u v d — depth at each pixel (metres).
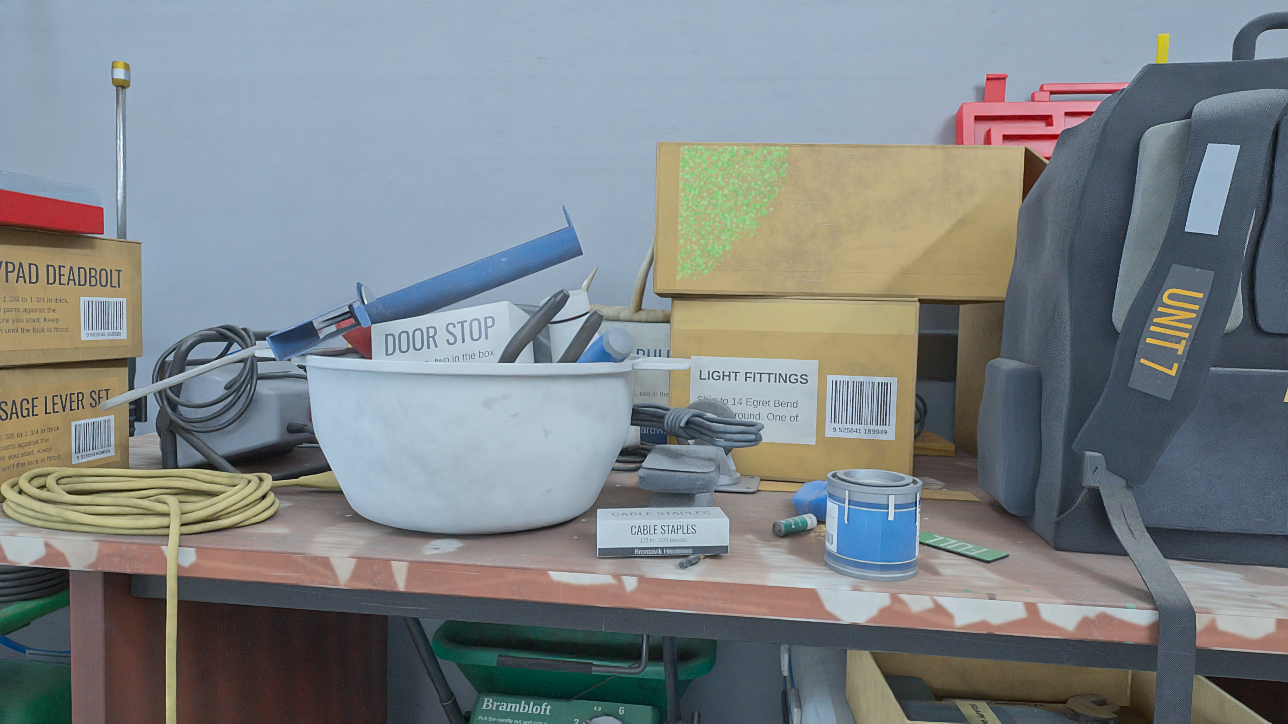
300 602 0.704
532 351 0.773
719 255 0.939
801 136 1.386
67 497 0.687
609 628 0.670
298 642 1.011
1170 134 0.642
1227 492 0.646
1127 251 0.656
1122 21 1.313
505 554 0.641
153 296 1.555
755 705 1.450
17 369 0.778
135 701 0.737
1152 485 0.655
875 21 1.361
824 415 0.936
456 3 1.450
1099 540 0.681
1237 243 0.583
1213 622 0.553
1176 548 0.667
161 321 1.556
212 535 0.675
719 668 1.454
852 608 0.584
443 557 0.630
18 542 0.667
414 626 0.946
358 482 0.674
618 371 0.678
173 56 1.524
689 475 0.695
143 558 0.654
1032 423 0.736
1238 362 0.649
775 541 0.697
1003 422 0.751
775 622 0.652
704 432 0.718
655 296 1.433
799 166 0.929
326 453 0.697
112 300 0.876
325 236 1.505
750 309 0.949
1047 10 1.326
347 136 1.489
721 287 0.941
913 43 1.355
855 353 0.925
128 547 0.655
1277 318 0.638
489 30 1.445
